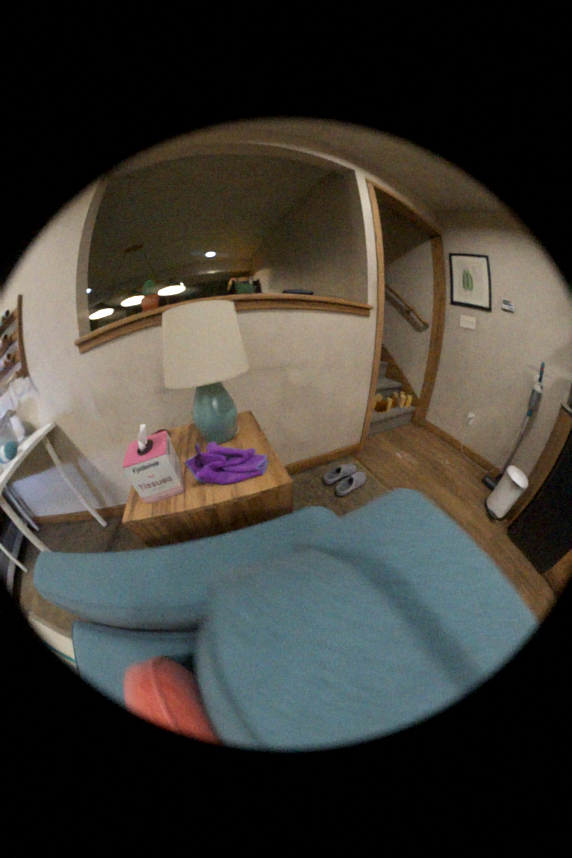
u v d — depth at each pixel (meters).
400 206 0.494
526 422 0.594
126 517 0.323
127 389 0.639
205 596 0.203
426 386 1.566
